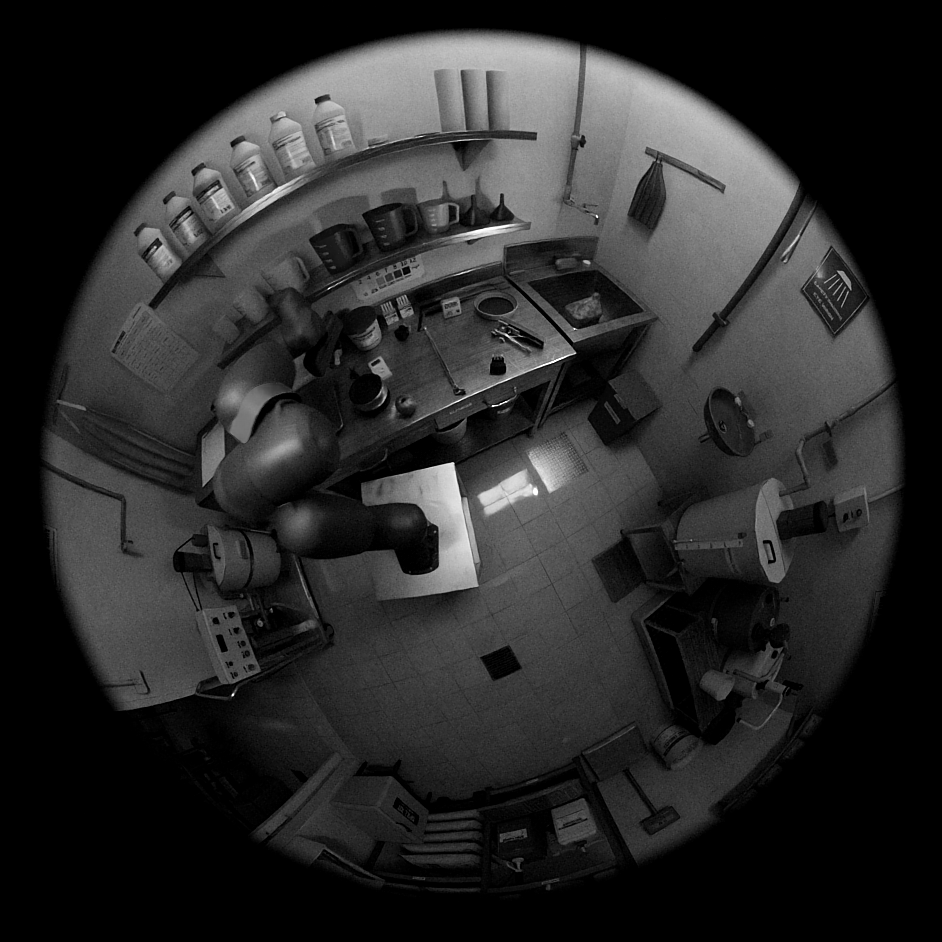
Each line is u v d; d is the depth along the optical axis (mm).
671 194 424
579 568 1421
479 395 843
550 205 715
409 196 539
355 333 794
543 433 1689
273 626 1136
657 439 1388
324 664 1290
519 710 1158
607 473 1581
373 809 466
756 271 324
